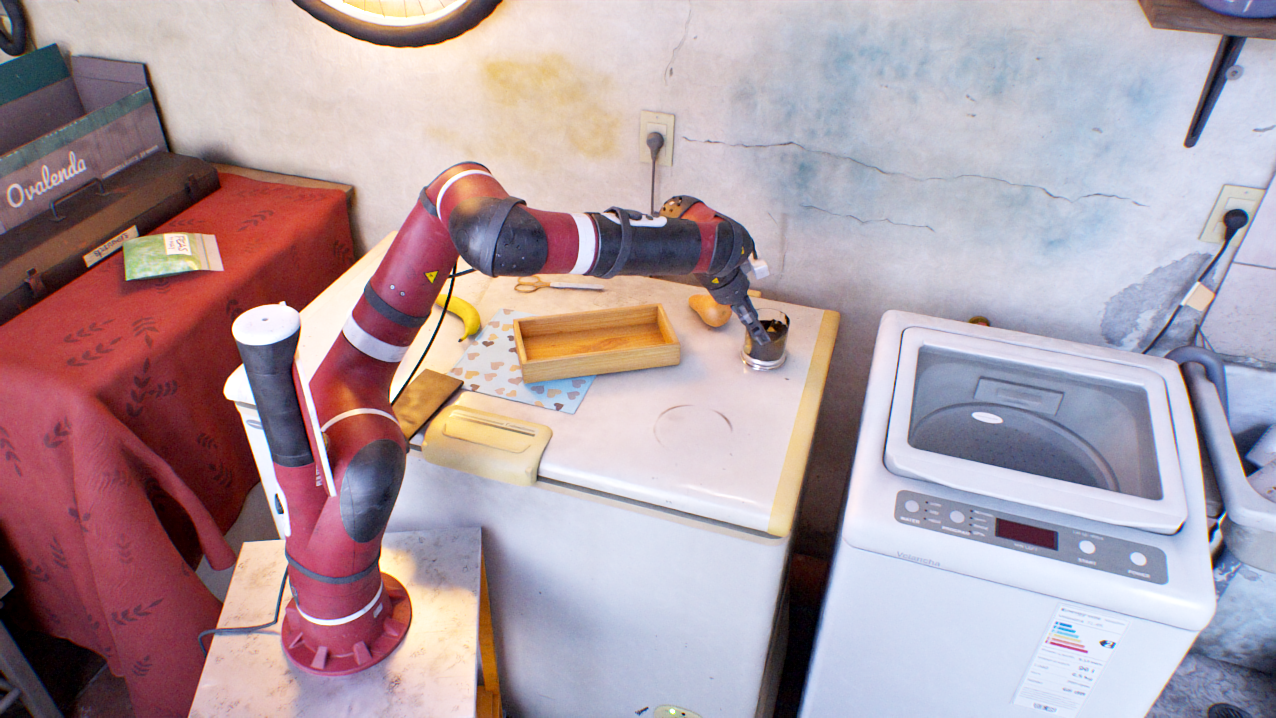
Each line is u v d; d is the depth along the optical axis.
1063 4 1.548
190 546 1.929
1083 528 1.385
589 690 1.884
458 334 1.809
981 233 1.826
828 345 1.795
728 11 1.735
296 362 1.128
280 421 1.164
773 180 1.905
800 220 1.938
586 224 1.252
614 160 1.999
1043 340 1.688
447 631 1.465
